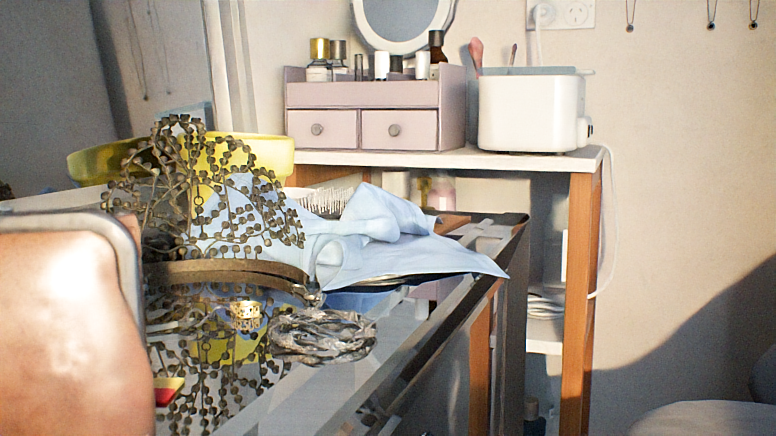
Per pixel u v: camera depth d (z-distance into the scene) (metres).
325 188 1.140
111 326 0.229
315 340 0.352
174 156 0.475
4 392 0.219
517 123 0.900
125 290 0.233
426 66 0.969
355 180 1.262
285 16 1.055
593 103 1.168
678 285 1.166
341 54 1.071
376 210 0.575
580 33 1.157
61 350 0.223
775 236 1.102
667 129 1.134
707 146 1.117
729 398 1.166
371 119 0.965
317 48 1.013
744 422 0.614
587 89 1.168
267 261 0.512
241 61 0.721
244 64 0.723
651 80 1.131
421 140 0.945
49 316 0.222
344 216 0.581
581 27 1.147
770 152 1.086
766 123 1.082
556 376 1.242
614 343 1.219
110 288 0.229
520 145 0.903
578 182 0.877
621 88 1.149
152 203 0.494
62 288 0.224
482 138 0.926
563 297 1.132
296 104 1.005
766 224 1.104
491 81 0.904
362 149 0.982
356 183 1.267
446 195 1.188
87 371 0.226
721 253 1.135
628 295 1.198
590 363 1.201
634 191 1.167
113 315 0.229
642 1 1.116
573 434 0.931
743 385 1.155
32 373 0.221
